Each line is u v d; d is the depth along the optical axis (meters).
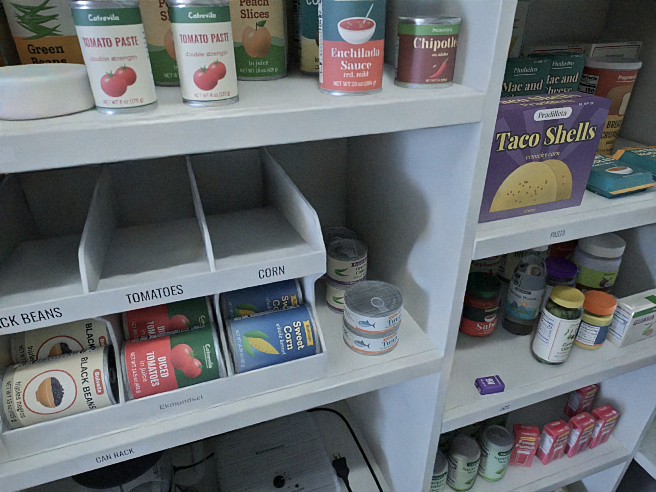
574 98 0.582
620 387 1.058
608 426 1.040
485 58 0.463
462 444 0.948
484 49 0.462
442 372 0.672
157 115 0.393
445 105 0.460
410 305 0.730
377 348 0.648
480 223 0.604
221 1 0.387
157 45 0.493
